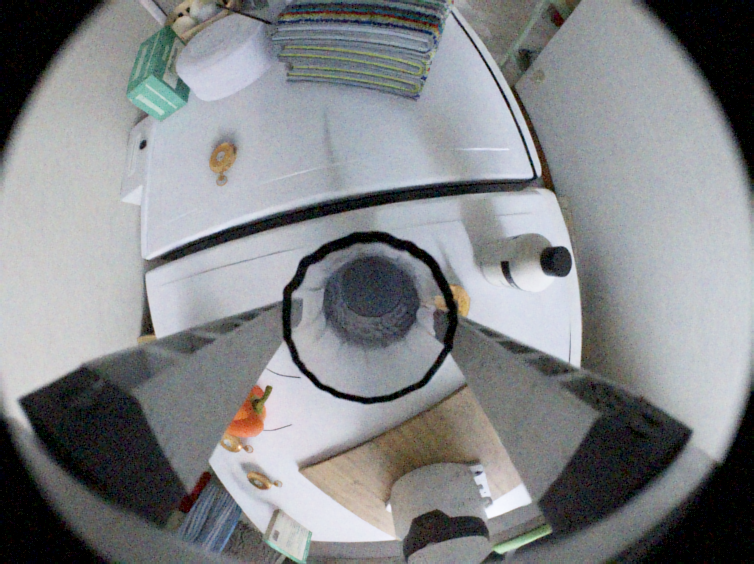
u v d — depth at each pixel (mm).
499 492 308
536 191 284
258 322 67
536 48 1093
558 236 284
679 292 398
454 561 129
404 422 301
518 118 276
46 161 120
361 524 326
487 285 290
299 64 235
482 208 284
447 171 287
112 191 282
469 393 291
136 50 220
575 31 418
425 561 142
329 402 303
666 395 418
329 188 291
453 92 276
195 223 295
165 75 196
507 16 1062
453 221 285
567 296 290
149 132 294
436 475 278
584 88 570
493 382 57
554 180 1107
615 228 726
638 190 524
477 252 287
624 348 719
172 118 279
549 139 1007
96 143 210
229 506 319
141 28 204
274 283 293
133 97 182
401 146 285
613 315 810
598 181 755
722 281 229
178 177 289
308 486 317
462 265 288
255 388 283
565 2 371
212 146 285
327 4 148
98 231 254
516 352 63
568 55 537
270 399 304
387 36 160
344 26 153
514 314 292
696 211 286
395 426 305
